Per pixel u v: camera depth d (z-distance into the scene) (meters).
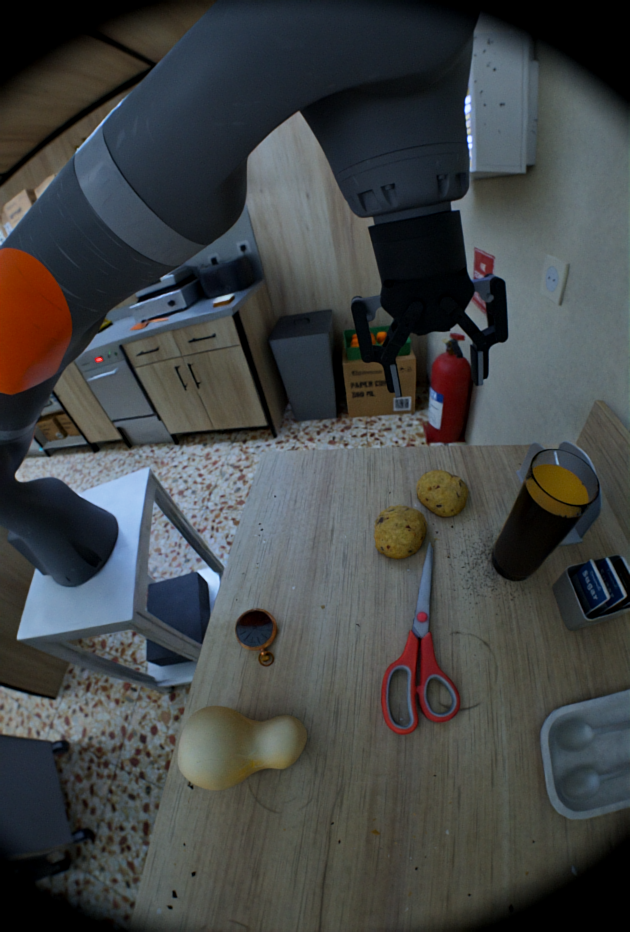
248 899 0.137
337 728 0.242
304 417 2.106
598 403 0.342
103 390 1.921
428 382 2.111
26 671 0.940
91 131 1.112
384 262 0.208
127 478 0.864
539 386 0.583
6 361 0.197
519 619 0.271
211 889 0.143
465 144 0.130
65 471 2.388
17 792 0.550
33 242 0.152
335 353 2.087
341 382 2.353
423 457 0.461
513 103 0.302
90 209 0.149
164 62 0.090
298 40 0.073
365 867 0.149
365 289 1.800
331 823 0.180
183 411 1.973
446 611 0.300
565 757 0.166
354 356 1.768
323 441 1.946
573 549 0.303
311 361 1.772
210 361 1.669
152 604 1.093
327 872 0.150
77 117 1.020
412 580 0.335
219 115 0.107
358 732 0.235
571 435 0.472
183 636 0.724
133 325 1.750
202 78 0.090
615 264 0.281
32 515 0.508
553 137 0.302
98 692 1.064
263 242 1.657
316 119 0.136
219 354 1.629
